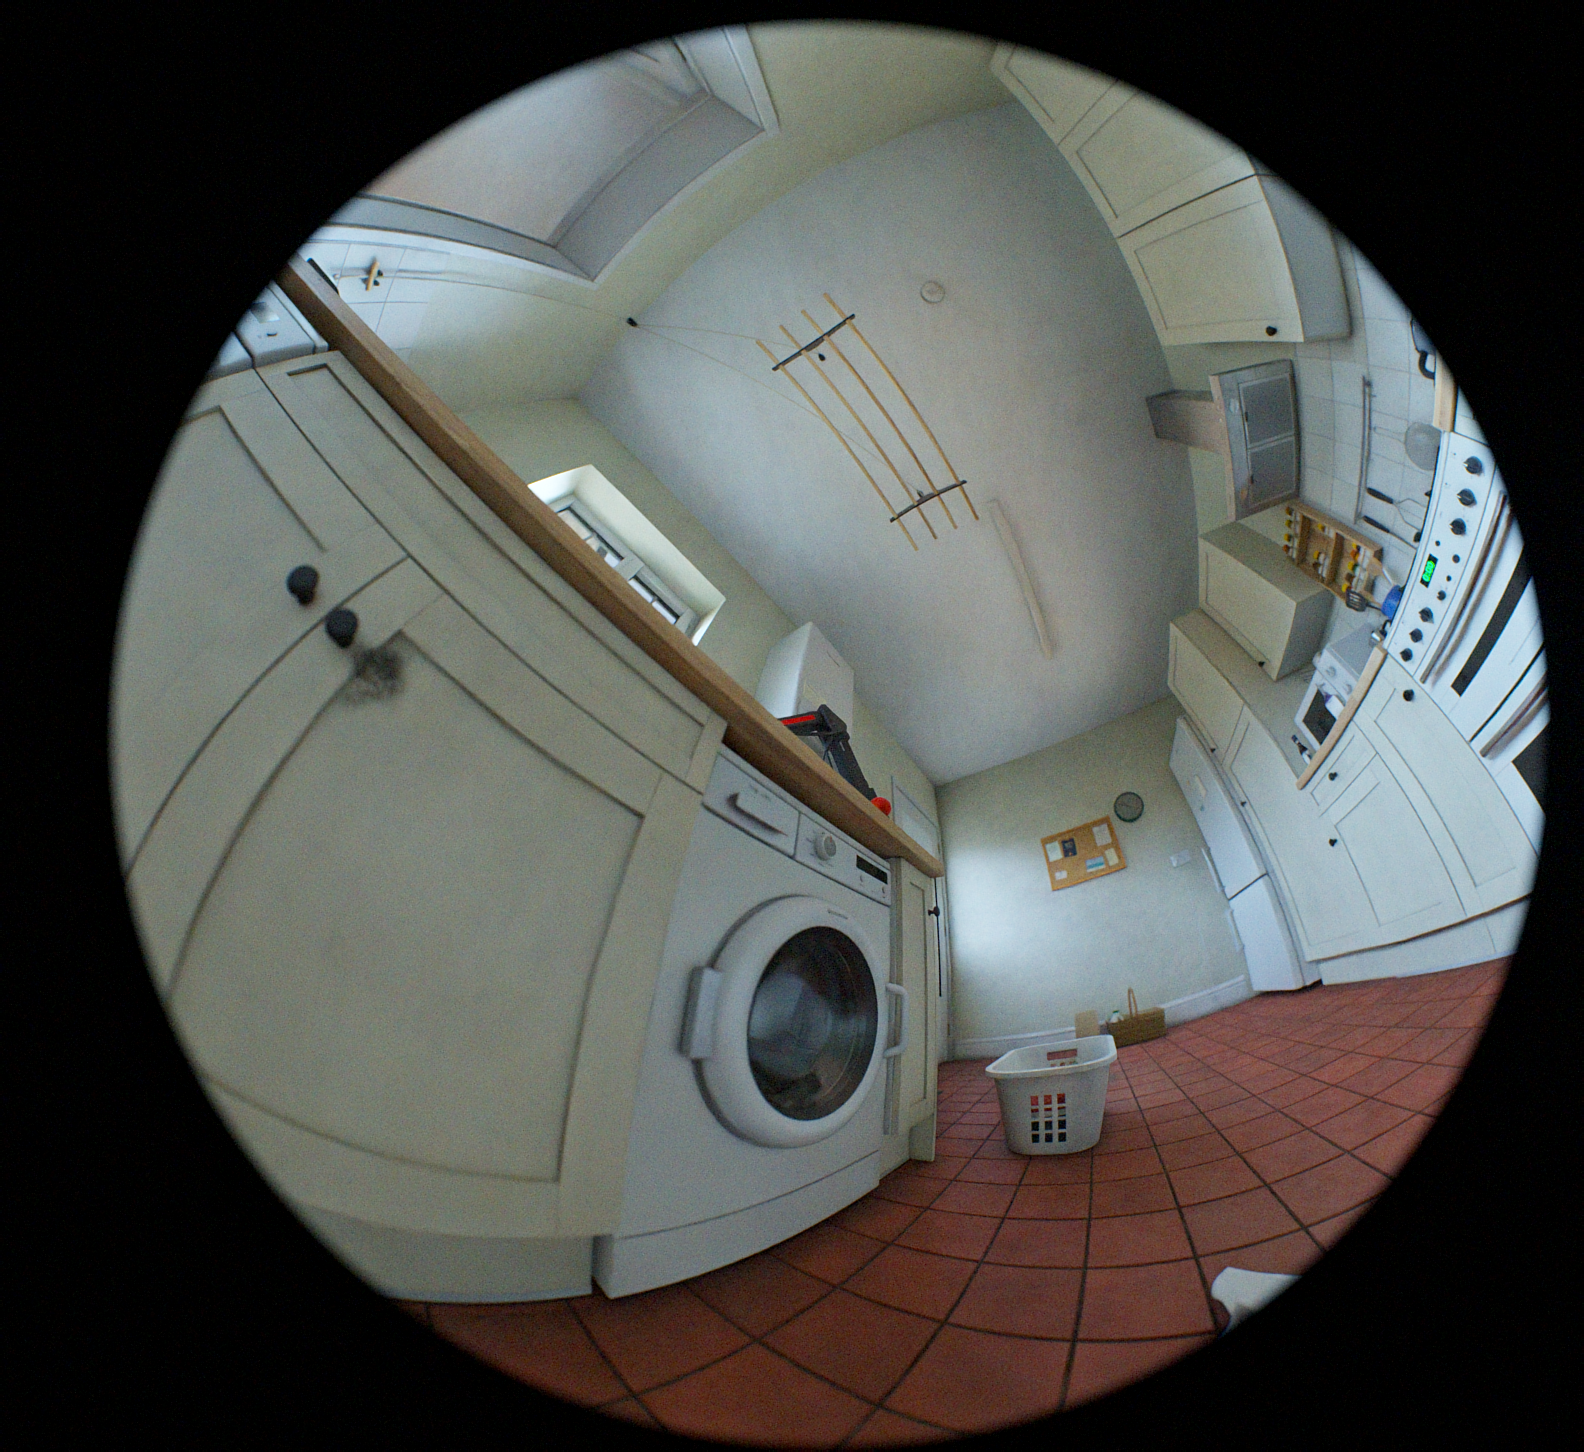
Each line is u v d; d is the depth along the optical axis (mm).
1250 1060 317
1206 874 1461
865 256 644
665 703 482
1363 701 292
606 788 355
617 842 349
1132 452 1110
